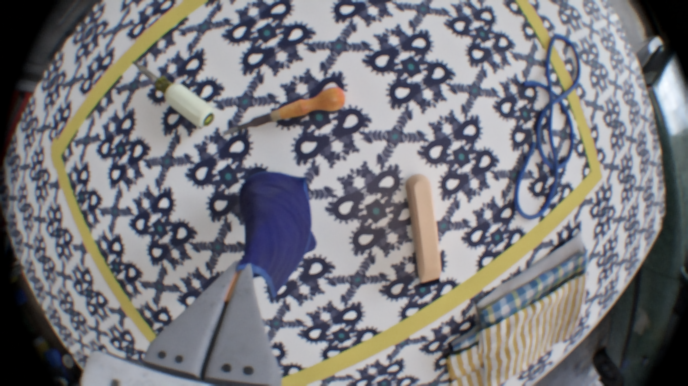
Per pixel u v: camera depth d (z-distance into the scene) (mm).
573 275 403
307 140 353
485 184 384
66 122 299
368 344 402
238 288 141
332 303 386
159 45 309
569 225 414
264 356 100
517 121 376
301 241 265
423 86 357
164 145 333
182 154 338
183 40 314
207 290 136
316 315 387
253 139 346
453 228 388
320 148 356
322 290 382
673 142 565
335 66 343
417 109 360
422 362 419
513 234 401
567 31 364
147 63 311
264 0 318
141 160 331
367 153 362
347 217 371
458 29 349
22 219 298
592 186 411
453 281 400
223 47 323
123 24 291
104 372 62
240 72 331
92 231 333
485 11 348
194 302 125
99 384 55
